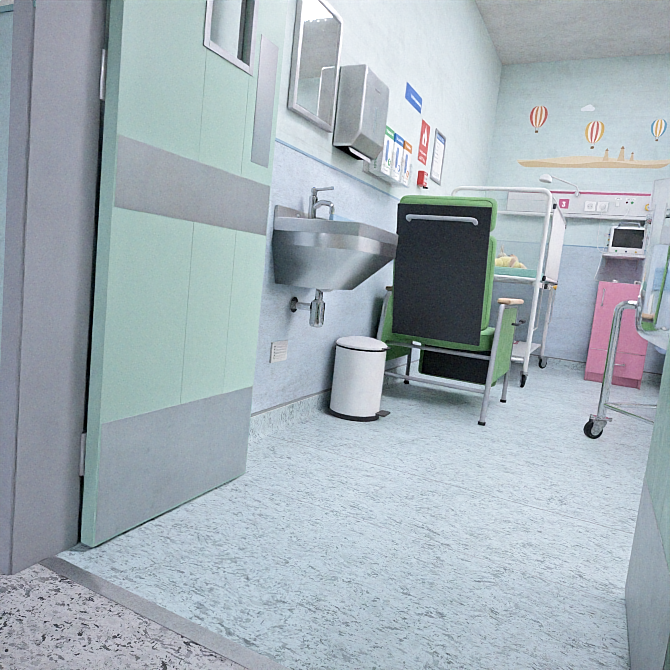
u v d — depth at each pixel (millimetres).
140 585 1126
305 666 946
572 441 2598
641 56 4620
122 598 1075
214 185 1429
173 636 986
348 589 1190
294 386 2384
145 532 1341
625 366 4398
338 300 2660
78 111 1099
